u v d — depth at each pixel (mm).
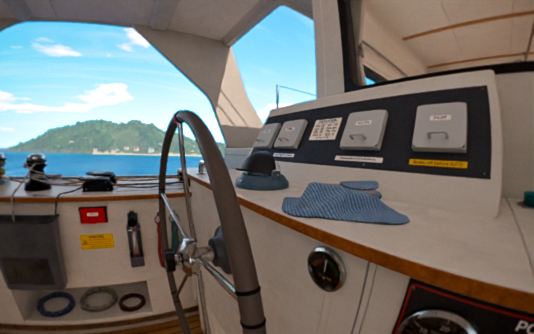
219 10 1269
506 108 339
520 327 66
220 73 1740
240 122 1868
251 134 1934
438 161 362
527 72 270
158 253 931
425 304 155
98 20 1173
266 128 975
